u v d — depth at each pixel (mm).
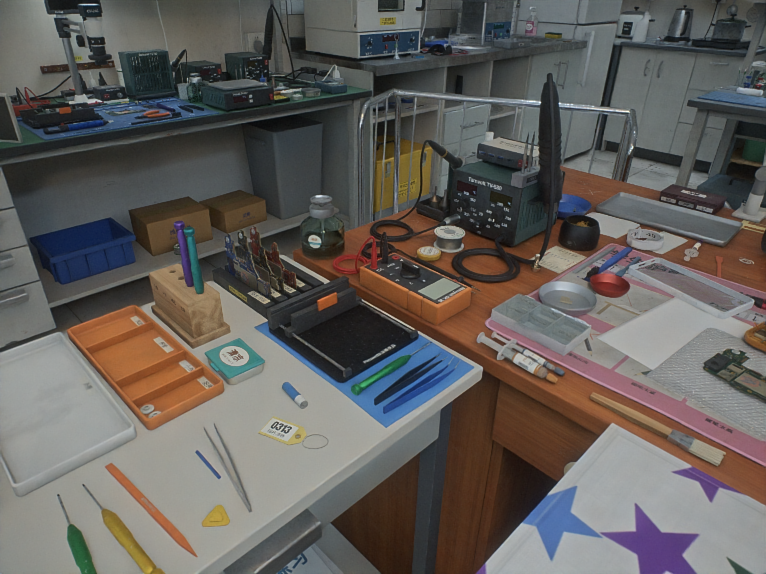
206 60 2376
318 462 537
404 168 2695
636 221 1083
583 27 3471
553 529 374
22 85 1942
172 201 2318
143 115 1741
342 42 2373
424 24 3143
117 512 483
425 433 685
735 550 362
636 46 3832
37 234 2154
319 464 535
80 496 497
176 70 2156
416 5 2464
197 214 2227
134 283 2335
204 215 2250
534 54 3045
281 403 610
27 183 2065
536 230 1007
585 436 635
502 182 942
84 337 710
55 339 695
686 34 3911
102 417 583
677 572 348
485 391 760
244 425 579
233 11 2381
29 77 1948
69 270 1946
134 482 512
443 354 692
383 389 631
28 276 1627
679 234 1035
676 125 3839
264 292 775
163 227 2151
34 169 2064
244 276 803
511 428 721
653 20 4016
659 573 347
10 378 636
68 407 595
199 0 2263
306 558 1055
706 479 414
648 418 591
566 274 885
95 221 2168
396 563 1135
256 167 2493
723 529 376
